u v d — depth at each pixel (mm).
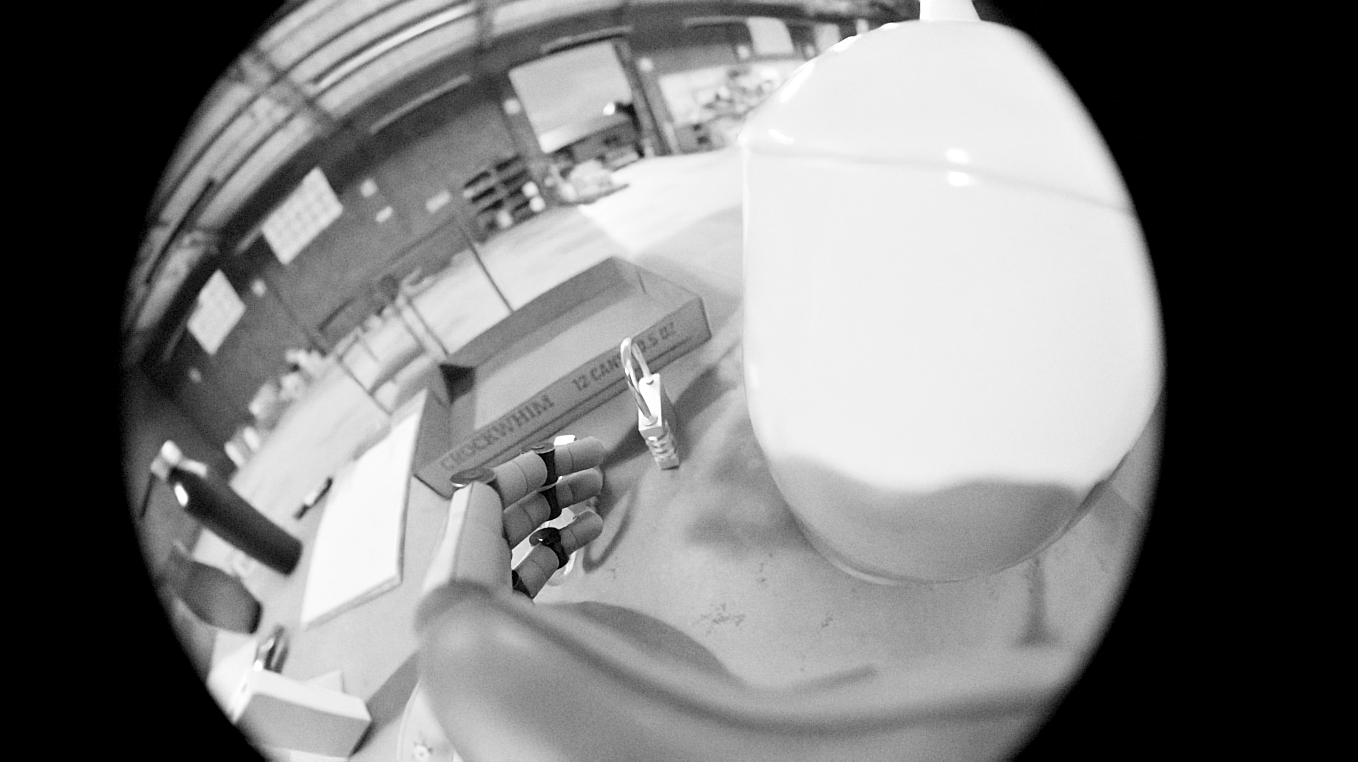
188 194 2030
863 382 59
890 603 123
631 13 6027
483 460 290
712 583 171
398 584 234
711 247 2354
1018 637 71
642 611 172
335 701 118
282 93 2151
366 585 236
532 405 284
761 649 135
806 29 7902
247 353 5592
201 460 4763
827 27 8252
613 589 187
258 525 259
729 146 6777
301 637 203
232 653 184
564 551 130
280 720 69
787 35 8095
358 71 3483
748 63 8200
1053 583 74
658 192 4645
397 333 4584
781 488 117
